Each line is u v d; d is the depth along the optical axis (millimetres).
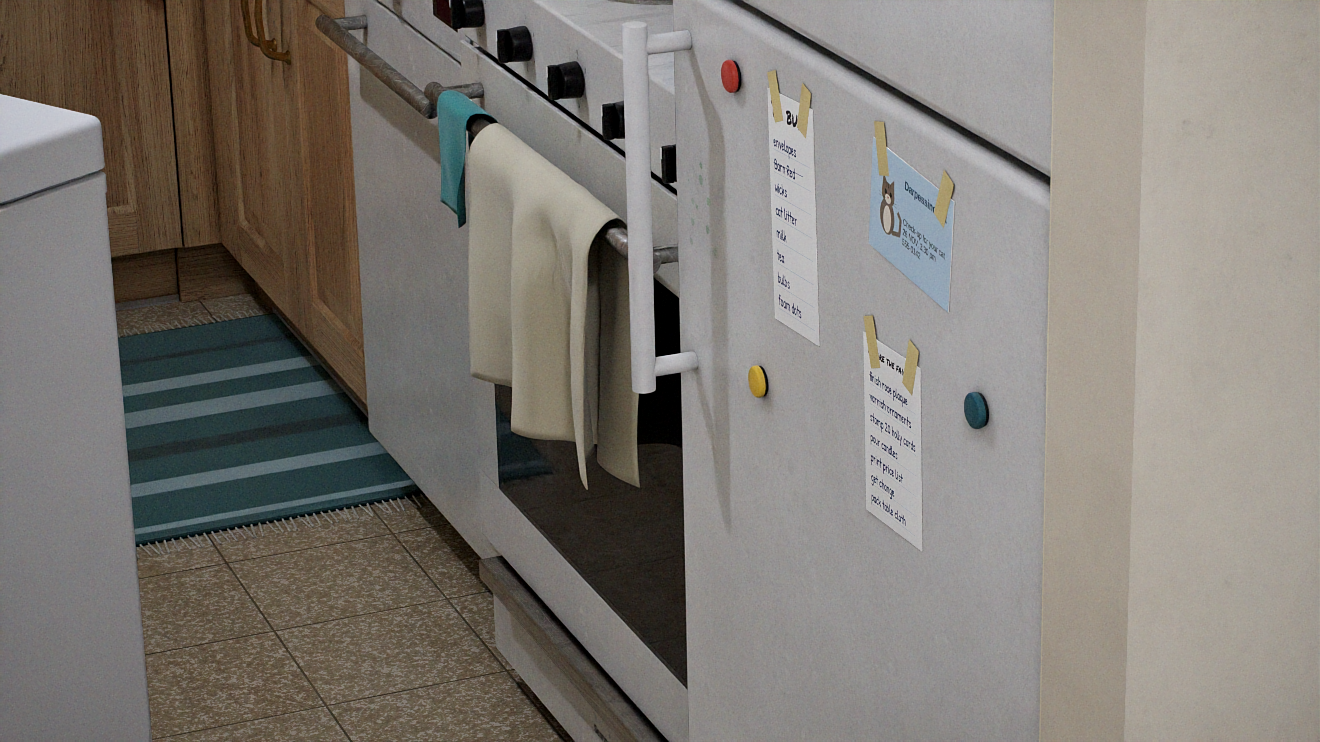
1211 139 2126
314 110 4641
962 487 2527
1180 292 2155
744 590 2993
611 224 3222
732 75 2810
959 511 2539
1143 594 2223
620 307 3282
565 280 3355
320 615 4245
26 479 3373
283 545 4454
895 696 2709
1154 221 2129
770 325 2838
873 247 2610
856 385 2686
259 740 3923
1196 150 2124
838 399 2725
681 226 3000
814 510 2809
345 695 4029
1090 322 2210
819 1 2637
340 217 4599
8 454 3347
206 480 4656
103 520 3472
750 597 2981
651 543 3414
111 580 3499
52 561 3426
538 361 3398
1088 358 2220
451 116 3611
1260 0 2105
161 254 5341
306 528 4506
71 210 3346
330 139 4585
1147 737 2264
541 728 3936
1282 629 2278
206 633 4202
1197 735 2280
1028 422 2405
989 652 2527
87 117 3352
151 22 5143
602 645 3612
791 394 2818
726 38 2831
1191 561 2229
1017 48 2331
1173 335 2164
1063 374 2258
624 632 3536
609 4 3485
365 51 4075
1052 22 2276
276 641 4175
